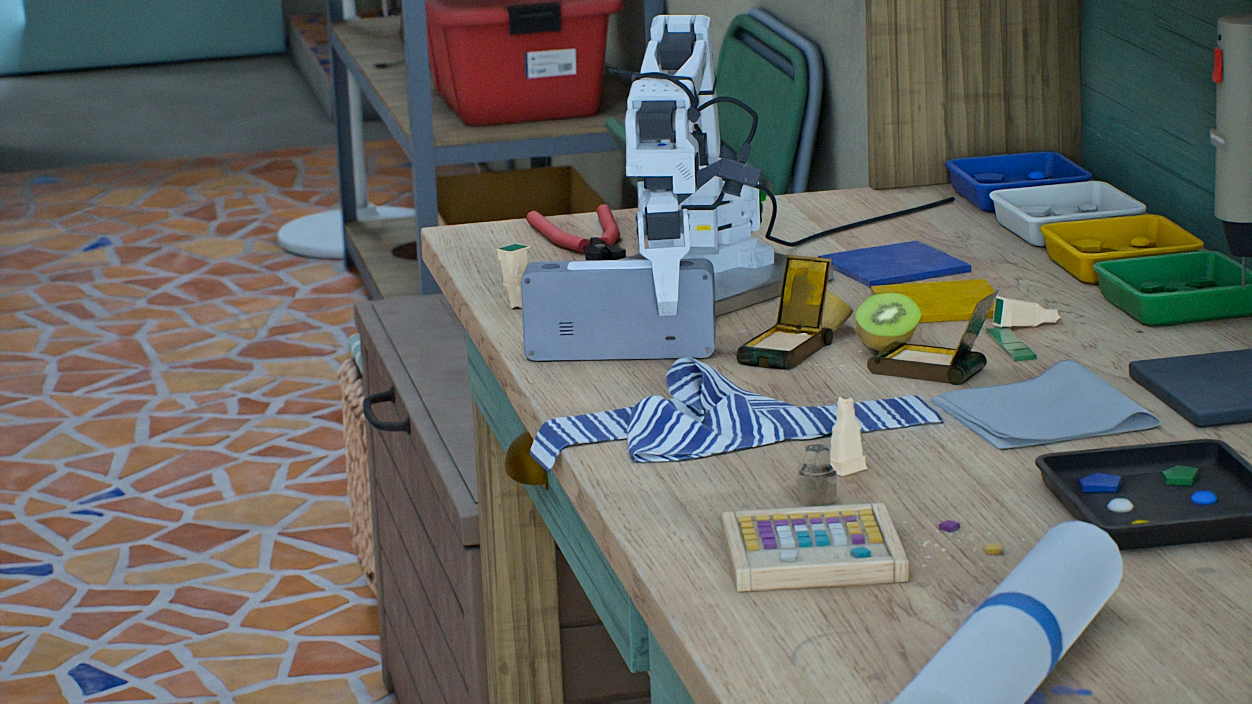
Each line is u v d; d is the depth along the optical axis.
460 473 3.428
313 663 4.376
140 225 6.916
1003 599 1.912
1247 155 2.410
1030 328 2.693
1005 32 3.185
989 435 2.403
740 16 4.565
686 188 2.607
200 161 7.519
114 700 4.275
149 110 8.131
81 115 8.105
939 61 3.178
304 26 8.618
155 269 6.541
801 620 2.054
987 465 2.344
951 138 3.204
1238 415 2.412
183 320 6.140
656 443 2.399
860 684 1.945
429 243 3.075
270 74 8.535
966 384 2.544
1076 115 3.227
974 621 1.884
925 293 2.790
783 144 4.262
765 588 2.108
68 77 8.612
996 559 2.149
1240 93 2.398
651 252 2.607
